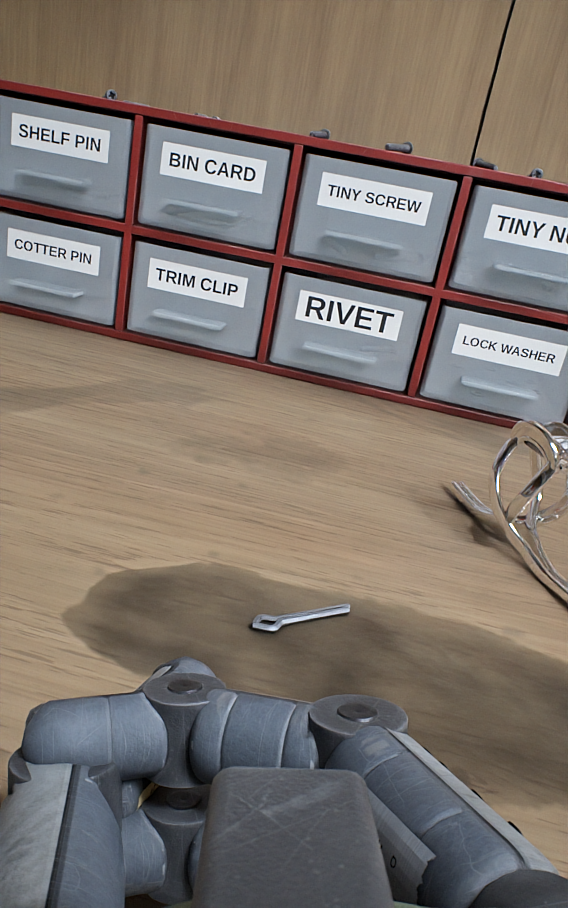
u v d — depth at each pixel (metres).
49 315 0.548
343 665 0.236
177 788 0.151
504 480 0.414
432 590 0.290
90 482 0.324
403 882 0.096
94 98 0.486
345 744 0.123
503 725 0.223
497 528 0.354
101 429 0.381
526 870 0.089
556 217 0.454
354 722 0.128
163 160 0.491
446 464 0.421
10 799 0.125
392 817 0.104
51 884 0.099
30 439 0.355
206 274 0.512
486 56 0.619
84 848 0.109
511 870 0.090
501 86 0.625
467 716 0.224
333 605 0.268
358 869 0.054
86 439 0.366
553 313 0.474
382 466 0.401
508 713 0.229
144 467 0.348
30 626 0.228
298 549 0.302
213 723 0.134
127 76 0.684
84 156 0.501
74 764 0.131
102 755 0.132
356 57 0.639
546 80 0.616
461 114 0.638
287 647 0.240
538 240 0.461
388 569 0.299
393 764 0.113
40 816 0.114
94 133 0.494
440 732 0.216
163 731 0.136
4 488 0.306
